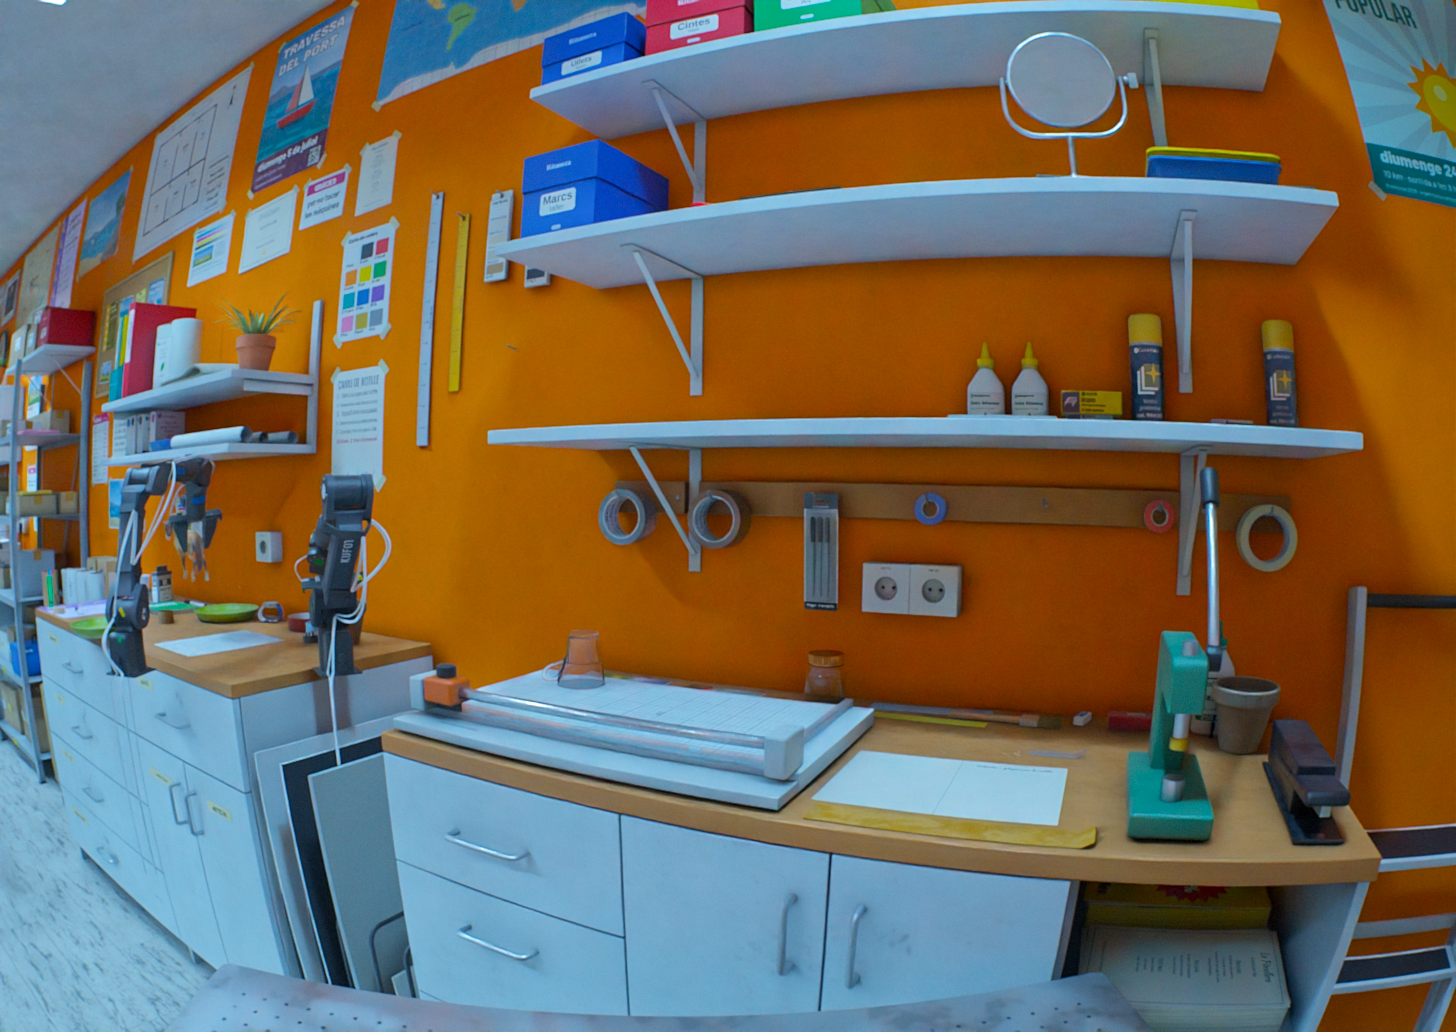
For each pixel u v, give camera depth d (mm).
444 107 1862
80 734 1798
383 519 1986
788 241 1330
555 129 1715
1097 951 944
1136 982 849
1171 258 1202
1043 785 993
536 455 1768
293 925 1410
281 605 2209
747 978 947
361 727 1655
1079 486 1312
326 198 2068
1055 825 861
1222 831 779
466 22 1828
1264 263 1135
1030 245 1255
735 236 1307
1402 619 1056
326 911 1398
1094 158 1249
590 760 1056
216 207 2359
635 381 1655
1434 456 1012
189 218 2454
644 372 1646
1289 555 1097
